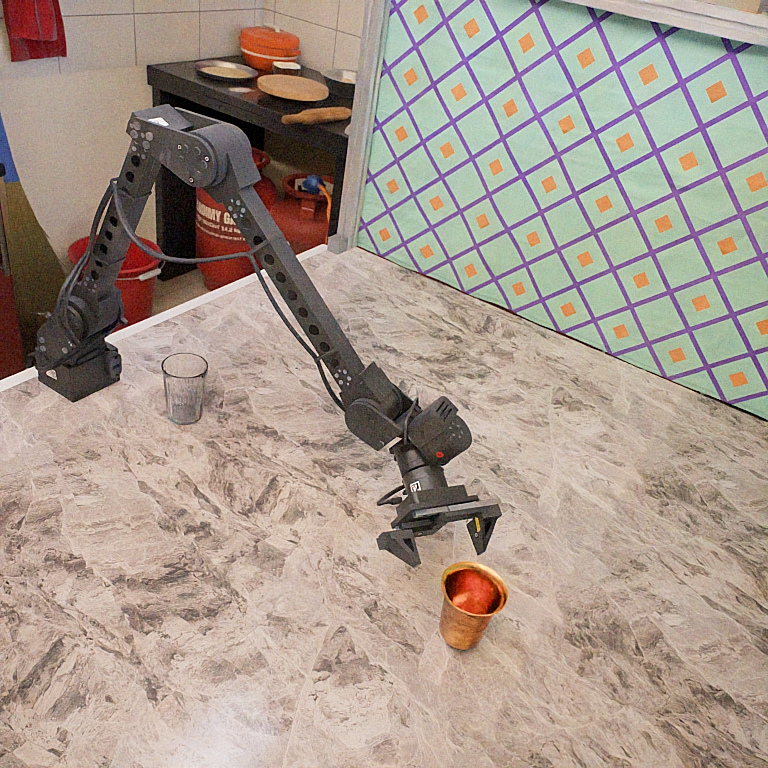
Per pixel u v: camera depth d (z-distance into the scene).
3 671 0.829
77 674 0.838
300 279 0.966
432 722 0.855
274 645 0.905
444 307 1.711
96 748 0.776
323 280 1.728
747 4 2.104
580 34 1.425
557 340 1.663
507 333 1.654
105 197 1.015
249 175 0.941
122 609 0.915
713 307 1.485
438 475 0.988
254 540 1.038
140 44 2.519
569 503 1.208
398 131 1.721
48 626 0.881
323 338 0.977
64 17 2.254
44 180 2.429
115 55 2.454
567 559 1.103
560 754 0.849
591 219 1.552
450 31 1.555
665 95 1.385
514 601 1.021
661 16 1.294
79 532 1.003
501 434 1.336
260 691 0.854
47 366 1.195
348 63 2.837
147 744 0.786
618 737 0.878
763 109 1.307
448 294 1.770
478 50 1.542
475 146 1.633
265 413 1.279
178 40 2.647
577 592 1.053
